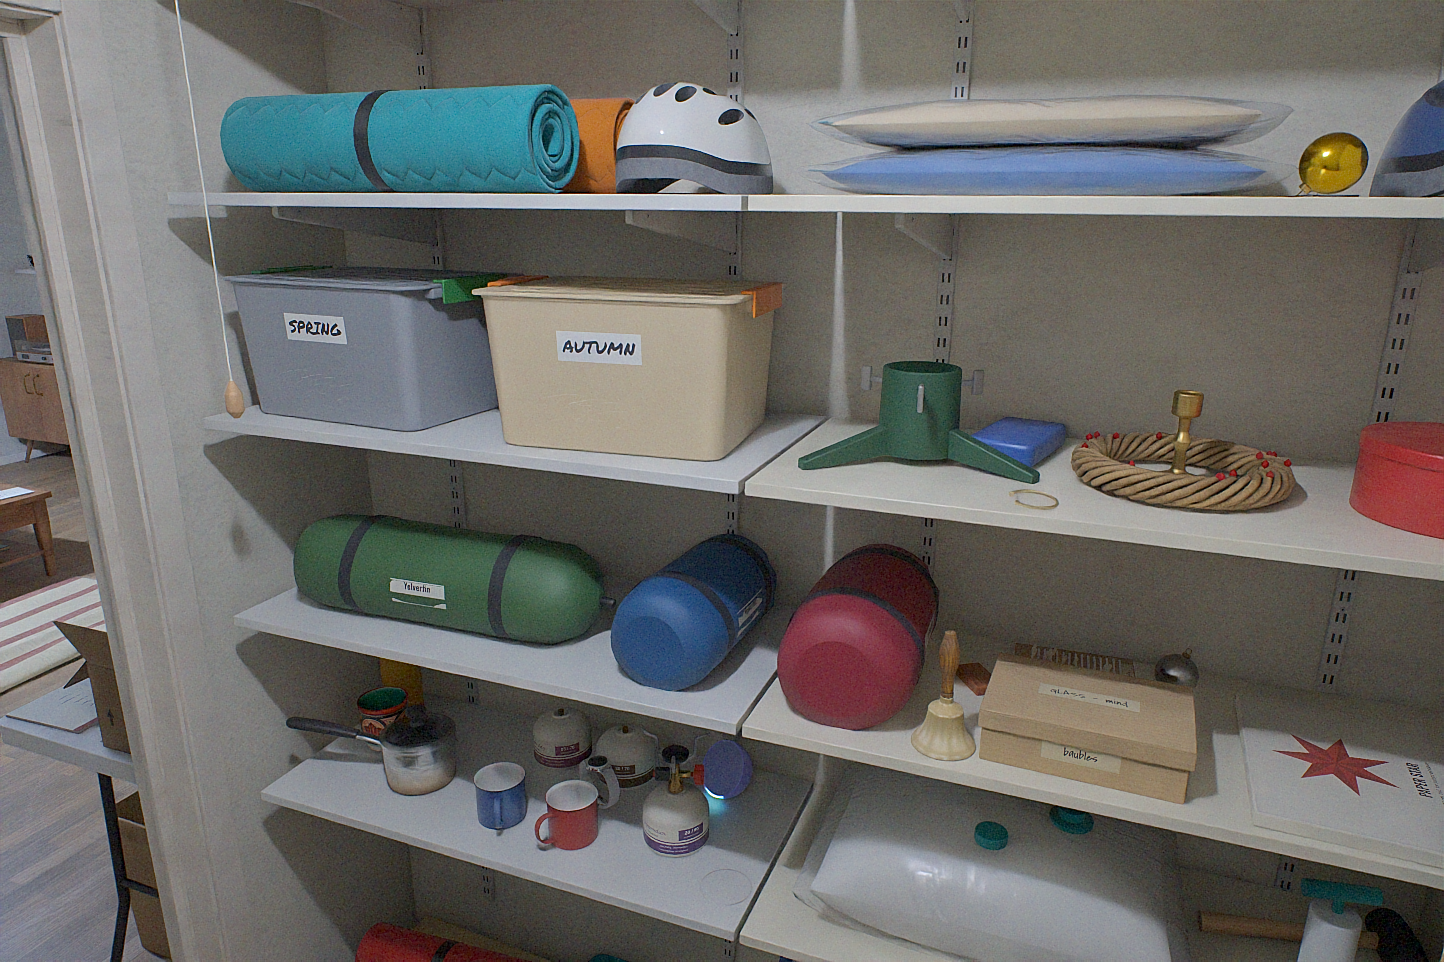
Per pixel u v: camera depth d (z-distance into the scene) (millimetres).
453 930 2116
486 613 1471
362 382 1414
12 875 2648
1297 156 1222
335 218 1493
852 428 1455
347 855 2014
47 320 1443
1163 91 1257
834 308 1498
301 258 1724
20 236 6620
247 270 1619
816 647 1236
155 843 1705
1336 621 1338
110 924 2472
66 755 1950
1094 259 1342
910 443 1230
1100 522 1036
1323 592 1346
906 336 1468
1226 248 1278
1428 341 1222
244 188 1596
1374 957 1335
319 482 1824
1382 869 1018
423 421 1419
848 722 1254
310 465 1798
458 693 2018
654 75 1506
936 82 1357
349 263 1825
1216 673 1430
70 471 6522
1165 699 1201
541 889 2082
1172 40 1239
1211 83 1235
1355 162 899
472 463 1843
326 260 1779
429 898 2227
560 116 1270
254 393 1661
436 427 1446
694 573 1407
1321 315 1258
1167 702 1194
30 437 6544
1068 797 1129
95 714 2041
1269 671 1401
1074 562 1465
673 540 1721
